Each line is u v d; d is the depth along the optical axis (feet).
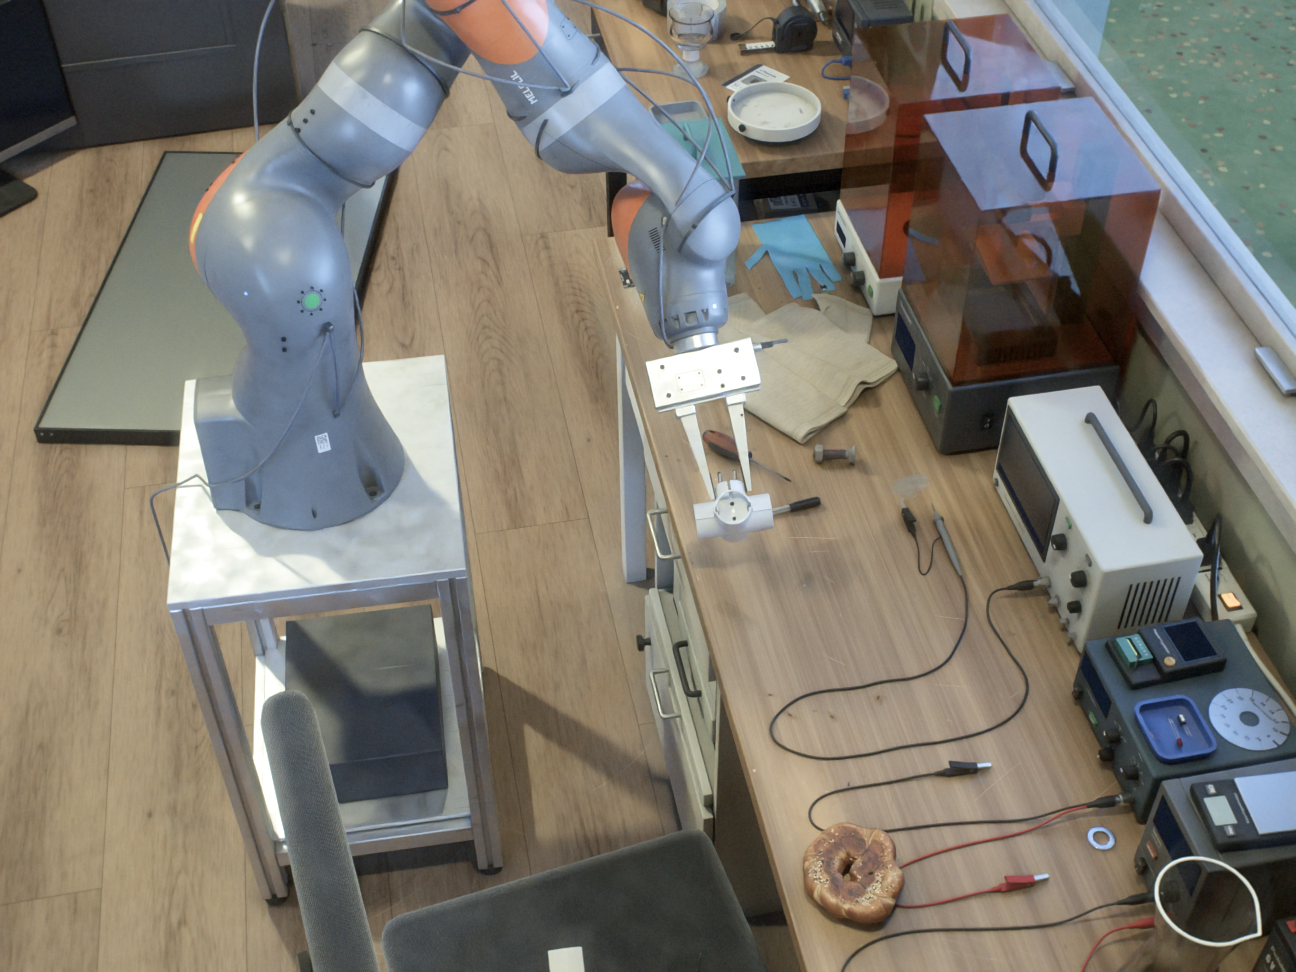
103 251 12.498
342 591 6.837
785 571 6.682
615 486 10.605
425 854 8.568
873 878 5.486
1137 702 5.812
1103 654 5.975
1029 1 8.249
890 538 6.820
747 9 9.570
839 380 7.446
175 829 8.680
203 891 8.405
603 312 11.948
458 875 8.475
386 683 8.354
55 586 9.959
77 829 8.680
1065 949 5.427
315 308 6.277
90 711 9.257
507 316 11.912
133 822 8.712
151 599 9.881
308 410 6.699
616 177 11.115
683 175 6.214
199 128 13.680
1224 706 5.791
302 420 6.728
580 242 12.588
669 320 6.375
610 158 6.195
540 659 9.539
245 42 13.265
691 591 6.714
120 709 9.268
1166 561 6.030
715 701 7.542
